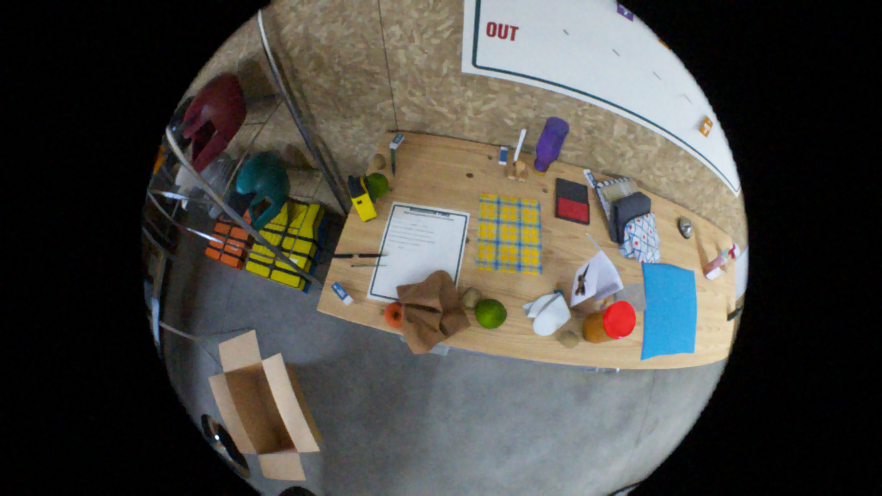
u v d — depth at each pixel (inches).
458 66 25.69
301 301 64.55
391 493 47.39
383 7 19.22
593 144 30.66
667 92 17.94
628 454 47.72
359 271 29.52
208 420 47.55
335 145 42.30
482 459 51.40
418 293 26.22
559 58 20.85
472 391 57.61
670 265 29.38
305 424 40.34
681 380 54.17
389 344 61.37
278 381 43.80
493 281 29.16
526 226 31.21
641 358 25.38
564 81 23.24
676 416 49.37
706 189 27.35
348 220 31.67
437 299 25.84
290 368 56.62
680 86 15.74
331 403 55.88
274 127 39.16
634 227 28.25
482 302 26.26
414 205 32.23
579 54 19.52
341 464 49.93
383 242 30.62
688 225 29.79
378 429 54.07
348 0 17.94
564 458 50.16
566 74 22.34
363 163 45.84
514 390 57.48
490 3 17.03
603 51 17.94
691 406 49.13
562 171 34.29
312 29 21.44
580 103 25.79
